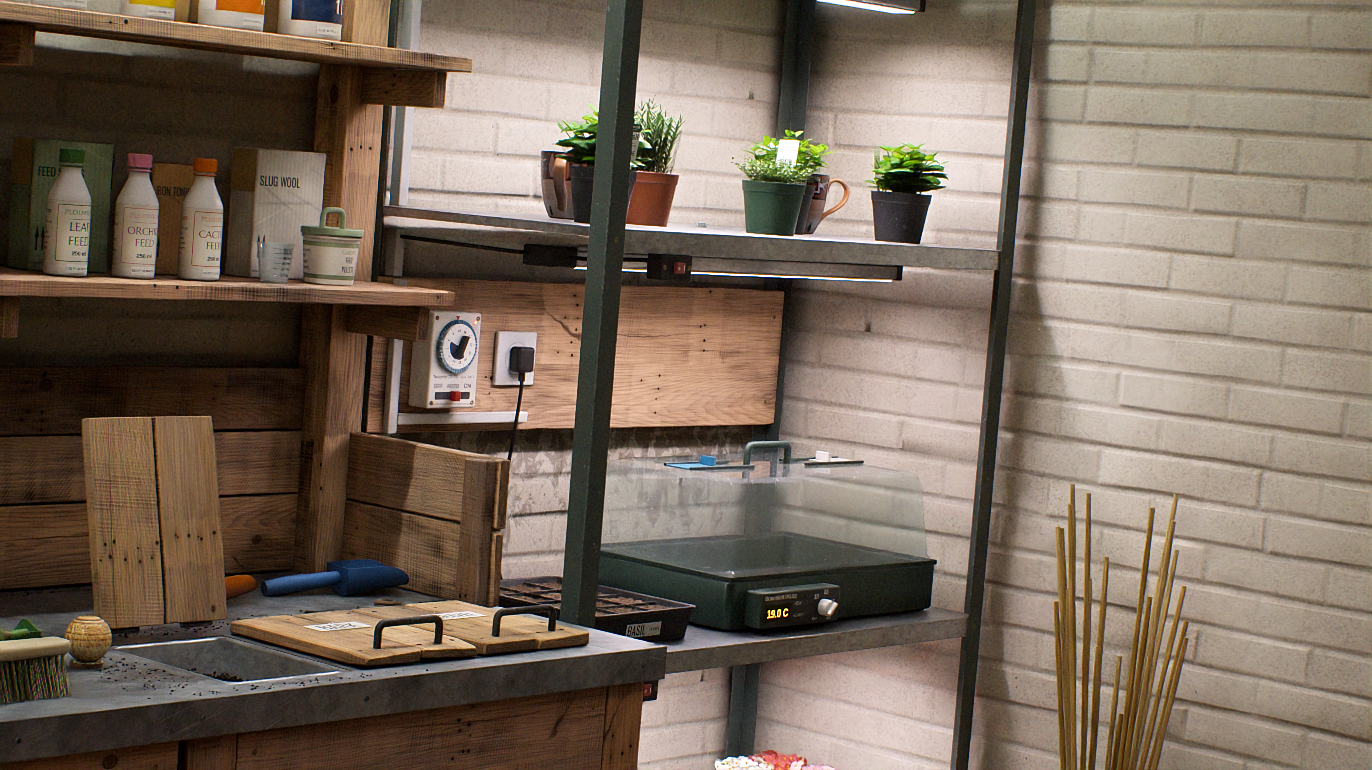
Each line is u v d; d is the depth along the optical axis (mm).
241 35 3459
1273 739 4087
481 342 4143
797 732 4712
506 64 4177
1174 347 4201
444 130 4095
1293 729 4067
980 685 4447
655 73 4431
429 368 4008
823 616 4144
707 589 4054
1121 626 4267
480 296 4131
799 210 4122
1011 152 4325
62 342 3619
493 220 3797
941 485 4503
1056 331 4347
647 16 4405
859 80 4613
